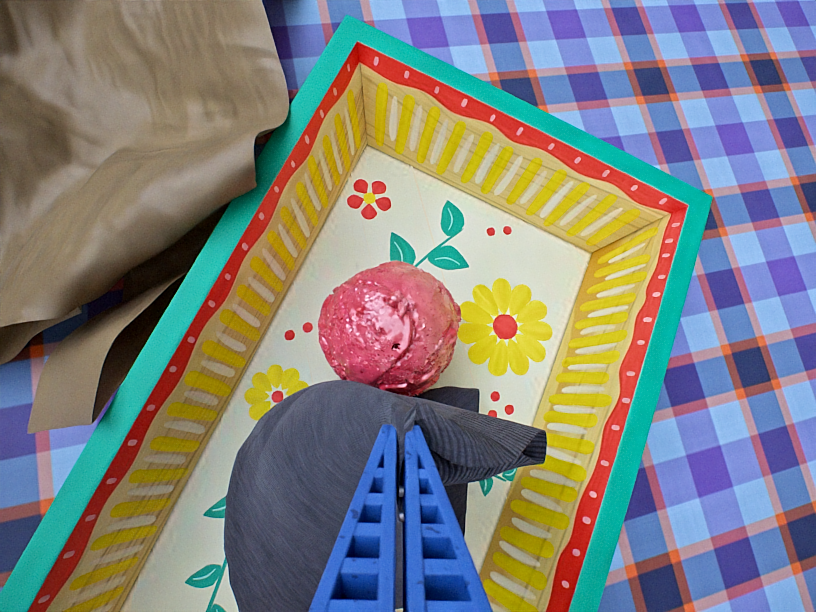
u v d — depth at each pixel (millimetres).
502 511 223
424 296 194
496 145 228
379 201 249
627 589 226
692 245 212
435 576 84
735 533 241
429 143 241
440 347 197
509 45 288
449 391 223
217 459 210
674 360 258
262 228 193
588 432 203
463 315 242
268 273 209
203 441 207
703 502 242
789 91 316
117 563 179
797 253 287
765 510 246
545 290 252
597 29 302
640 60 302
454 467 143
